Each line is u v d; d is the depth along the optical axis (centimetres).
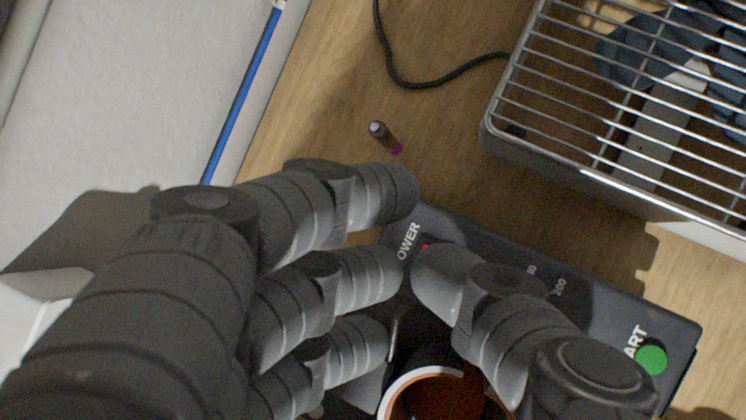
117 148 38.5
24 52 26.6
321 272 19.1
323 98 55.8
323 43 55.8
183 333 8.7
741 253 43.4
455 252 22.0
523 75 52.0
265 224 14.4
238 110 49.4
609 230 50.5
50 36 29.5
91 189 37.8
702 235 43.2
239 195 14.4
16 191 31.9
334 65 55.6
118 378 7.3
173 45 39.3
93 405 6.7
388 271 21.3
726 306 48.6
